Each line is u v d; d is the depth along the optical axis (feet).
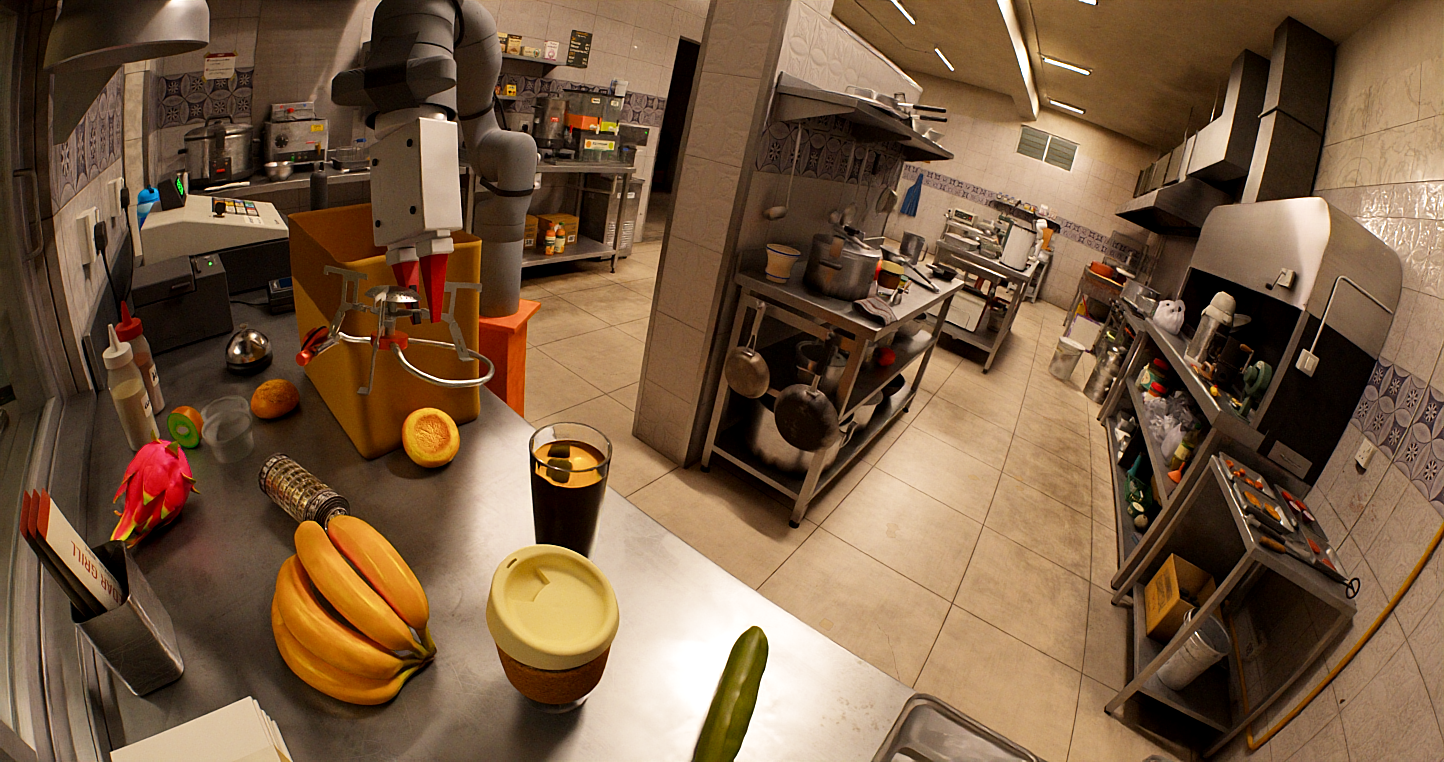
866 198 7.612
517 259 2.899
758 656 1.334
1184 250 14.285
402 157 1.068
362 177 7.442
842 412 5.644
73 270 1.301
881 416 8.486
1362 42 2.741
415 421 1.851
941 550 6.439
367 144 8.970
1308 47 4.173
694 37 14.751
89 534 0.945
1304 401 3.855
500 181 2.562
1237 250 6.405
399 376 1.811
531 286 11.925
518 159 2.567
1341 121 3.966
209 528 1.256
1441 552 1.175
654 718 1.223
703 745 1.105
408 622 1.114
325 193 3.470
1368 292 2.936
